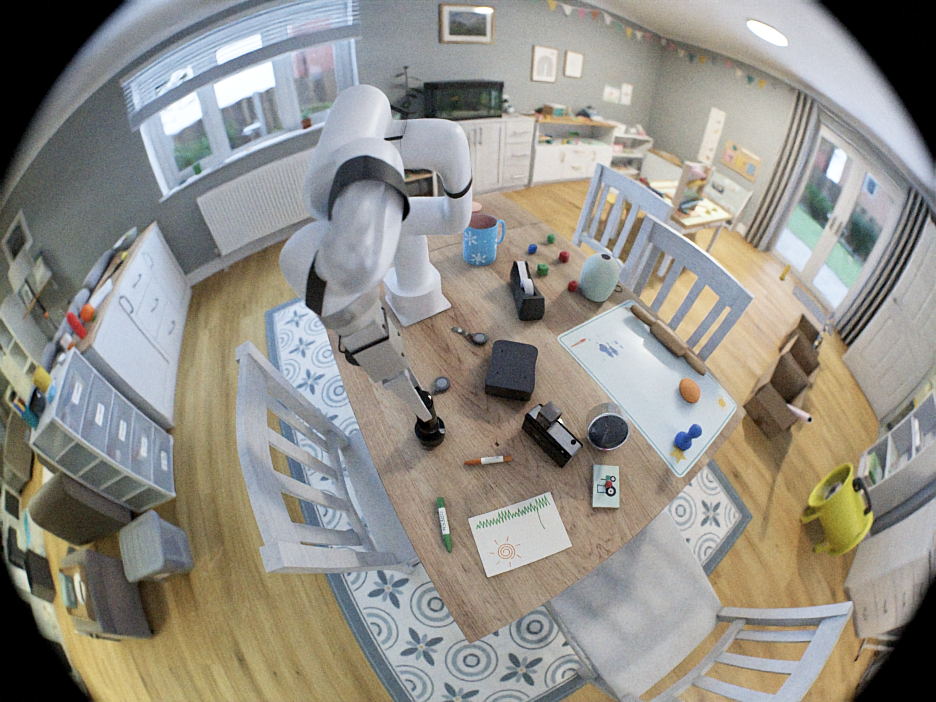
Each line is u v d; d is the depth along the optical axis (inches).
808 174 64.70
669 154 119.84
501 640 34.53
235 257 88.71
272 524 12.88
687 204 67.64
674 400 24.40
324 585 38.36
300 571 13.38
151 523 30.86
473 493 20.41
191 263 78.91
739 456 49.74
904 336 31.02
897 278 34.01
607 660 20.11
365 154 9.53
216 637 28.27
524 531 18.83
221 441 51.49
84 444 21.50
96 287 38.79
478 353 27.33
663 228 30.48
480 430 23.17
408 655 32.72
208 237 77.33
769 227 92.36
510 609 15.80
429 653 33.12
